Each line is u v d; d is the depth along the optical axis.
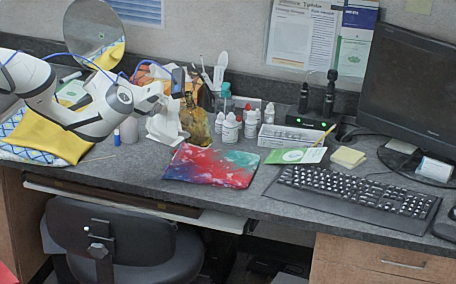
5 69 2.177
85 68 3.250
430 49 2.611
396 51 2.681
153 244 2.483
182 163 2.766
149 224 2.444
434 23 2.772
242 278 3.452
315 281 2.728
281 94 3.073
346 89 3.009
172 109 2.570
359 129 2.980
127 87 2.457
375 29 2.693
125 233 2.467
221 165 2.751
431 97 2.676
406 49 2.658
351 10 2.795
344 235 2.551
